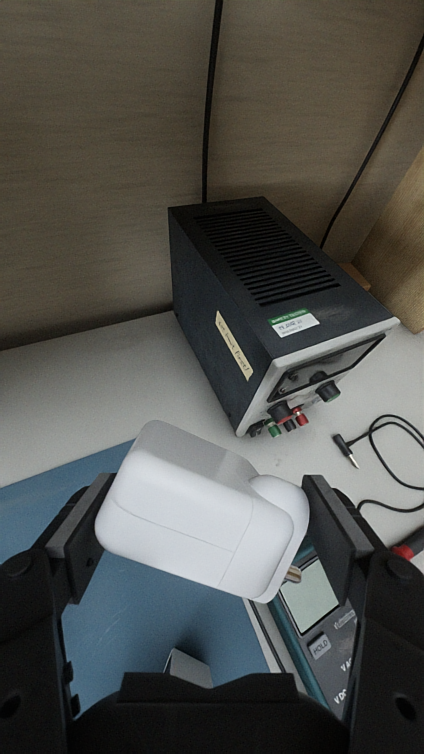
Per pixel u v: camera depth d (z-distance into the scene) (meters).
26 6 0.174
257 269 0.232
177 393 0.347
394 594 0.055
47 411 0.316
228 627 0.225
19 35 0.182
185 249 0.266
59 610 0.066
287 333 0.192
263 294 0.214
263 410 0.254
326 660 0.195
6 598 0.054
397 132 0.367
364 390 0.380
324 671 0.192
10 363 0.346
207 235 0.256
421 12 0.264
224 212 0.282
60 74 0.204
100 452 0.294
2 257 0.293
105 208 0.296
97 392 0.336
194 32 0.214
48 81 0.204
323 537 0.085
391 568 0.060
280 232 0.271
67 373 0.347
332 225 0.466
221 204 0.291
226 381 0.283
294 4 0.224
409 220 0.407
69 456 0.290
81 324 0.417
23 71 0.195
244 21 0.221
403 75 0.308
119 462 0.291
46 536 0.075
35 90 0.205
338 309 0.213
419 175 0.377
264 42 0.237
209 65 0.223
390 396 0.379
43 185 0.256
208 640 0.220
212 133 0.279
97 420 0.316
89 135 0.240
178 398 0.343
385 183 0.436
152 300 0.437
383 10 0.251
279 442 0.324
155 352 0.380
